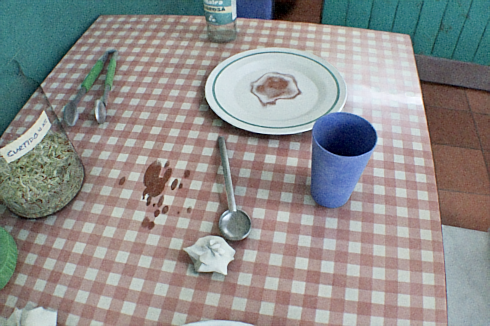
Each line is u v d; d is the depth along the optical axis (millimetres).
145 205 508
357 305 412
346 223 480
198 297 426
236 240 459
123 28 804
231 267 449
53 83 691
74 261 458
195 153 562
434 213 482
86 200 516
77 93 666
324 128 449
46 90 679
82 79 692
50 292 431
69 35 790
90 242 475
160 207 505
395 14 1549
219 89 627
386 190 509
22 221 497
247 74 669
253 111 608
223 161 526
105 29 807
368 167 535
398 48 720
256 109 611
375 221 480
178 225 487
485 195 1366
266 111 607
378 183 517
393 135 572
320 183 456
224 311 415
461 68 1679
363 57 701
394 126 584
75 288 435
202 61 706
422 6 1483
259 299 423
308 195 509
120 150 572
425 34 1590
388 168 532
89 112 631
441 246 452
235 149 564
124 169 549
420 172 526
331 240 466
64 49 783
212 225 486
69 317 412
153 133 592
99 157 565
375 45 727
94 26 820
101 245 472
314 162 439
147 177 537
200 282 438
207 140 578
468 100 1711
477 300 706
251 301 422
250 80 658
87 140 589
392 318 400
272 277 439
